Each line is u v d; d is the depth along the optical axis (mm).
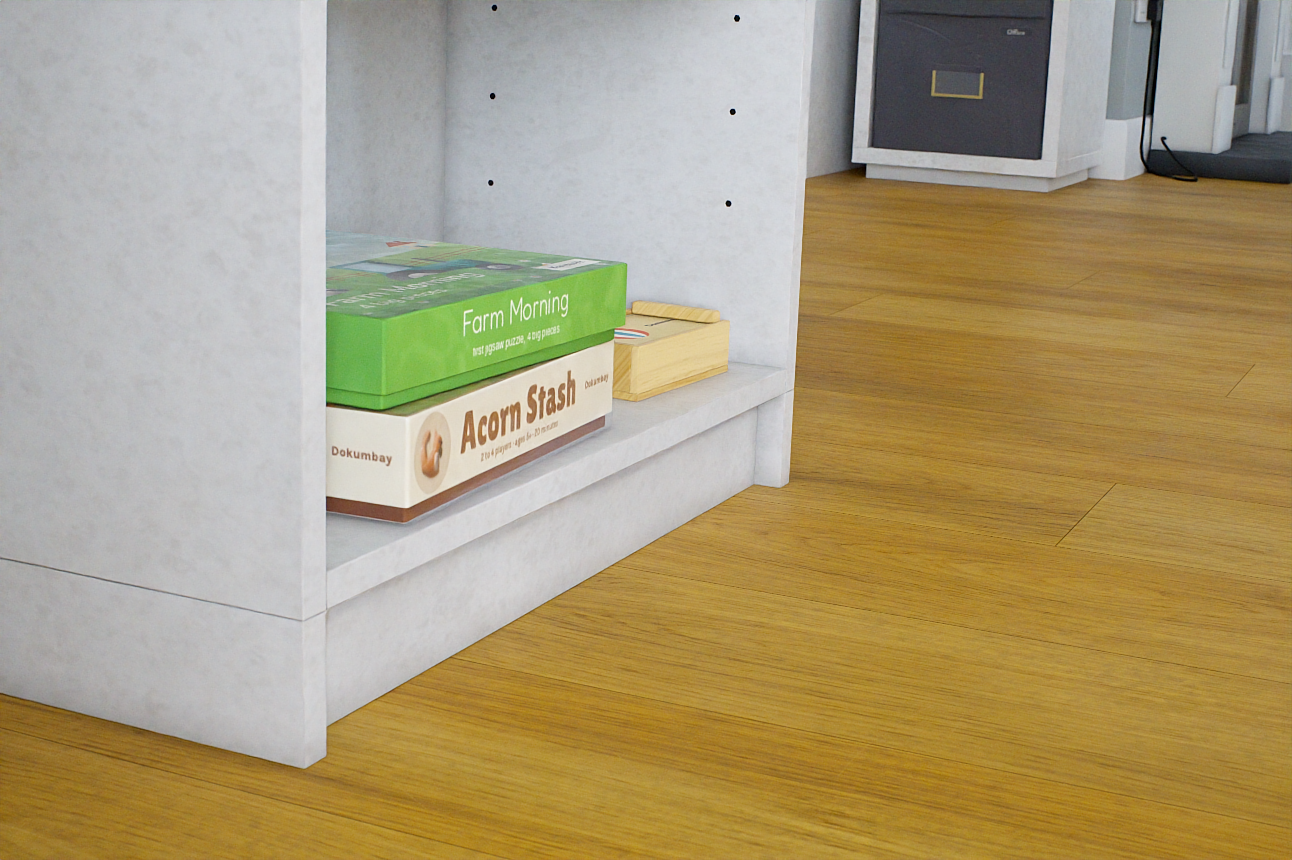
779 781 860
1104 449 1525
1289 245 2910
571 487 1061
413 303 944
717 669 999
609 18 1356
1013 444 1530
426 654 978
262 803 816
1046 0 3476
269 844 778
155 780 835
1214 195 3646
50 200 854
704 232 1355
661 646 1031
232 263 817
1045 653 1042
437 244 1156
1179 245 2853
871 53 3634
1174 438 1573
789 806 834
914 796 849
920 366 1838
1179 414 1666
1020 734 925
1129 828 823
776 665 1008
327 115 1289
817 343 1938
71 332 863
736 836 802
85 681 900
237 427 832
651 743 898
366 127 1334
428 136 1409
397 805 820
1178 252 2771
